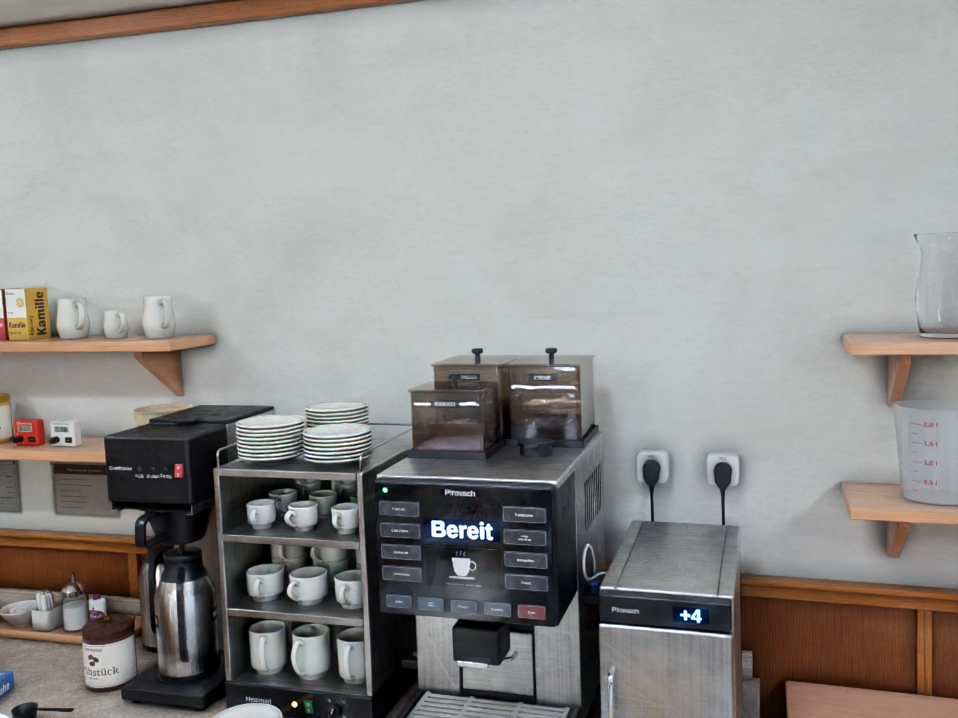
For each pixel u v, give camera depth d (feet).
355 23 7.246
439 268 7.260
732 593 5.186
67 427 7.919
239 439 6.428
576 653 5.848
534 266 7.032
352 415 6.755
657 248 6.746
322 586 6.397
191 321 7.981
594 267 6.897
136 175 7.983
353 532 6.260
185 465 6.348
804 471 6.612
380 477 5.509
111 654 6.926
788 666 6.777
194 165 7.806
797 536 6.676
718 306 6.663
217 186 7.763
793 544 6.690
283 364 7.762
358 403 7.027
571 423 6.227
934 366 6.291
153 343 7.363
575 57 6.773
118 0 7.382
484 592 5.339
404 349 7.423
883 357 6.378
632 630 5.231
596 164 6.811
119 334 7.776
